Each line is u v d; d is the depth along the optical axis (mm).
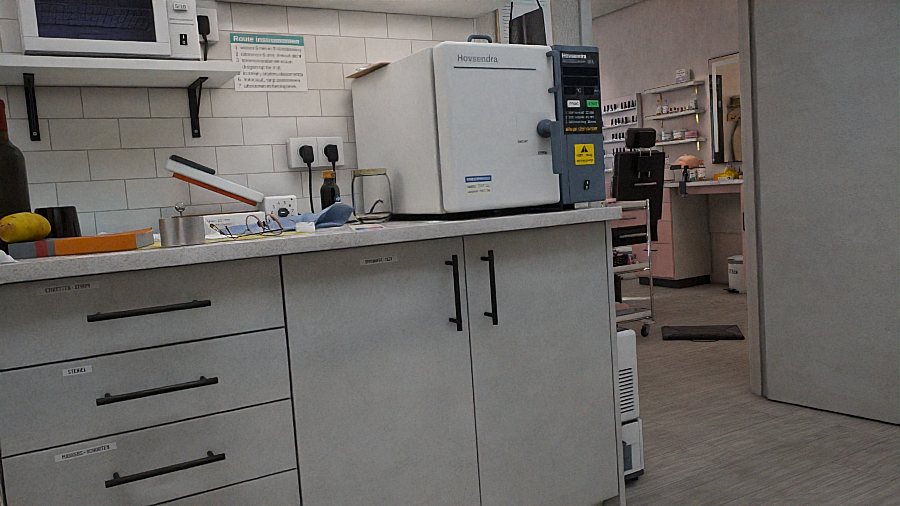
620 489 1891
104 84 1750
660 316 5035
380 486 1548
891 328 2648
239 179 1942
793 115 2845
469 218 1716
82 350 1257
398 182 1861
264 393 1417
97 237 1310
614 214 1793
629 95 7041
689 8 6326
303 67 2015
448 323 1616
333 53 2059
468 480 1658
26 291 1213
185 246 1333
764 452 2502
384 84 1874
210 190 1906
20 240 1296
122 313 1246
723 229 6219
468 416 1651
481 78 1643
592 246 1814
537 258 1731
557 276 1763
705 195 6315
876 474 2272
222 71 1681
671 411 2998
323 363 1474
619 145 7227
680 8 6411
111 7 1589
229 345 1380
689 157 5914
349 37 2081
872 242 2668
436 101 1651
